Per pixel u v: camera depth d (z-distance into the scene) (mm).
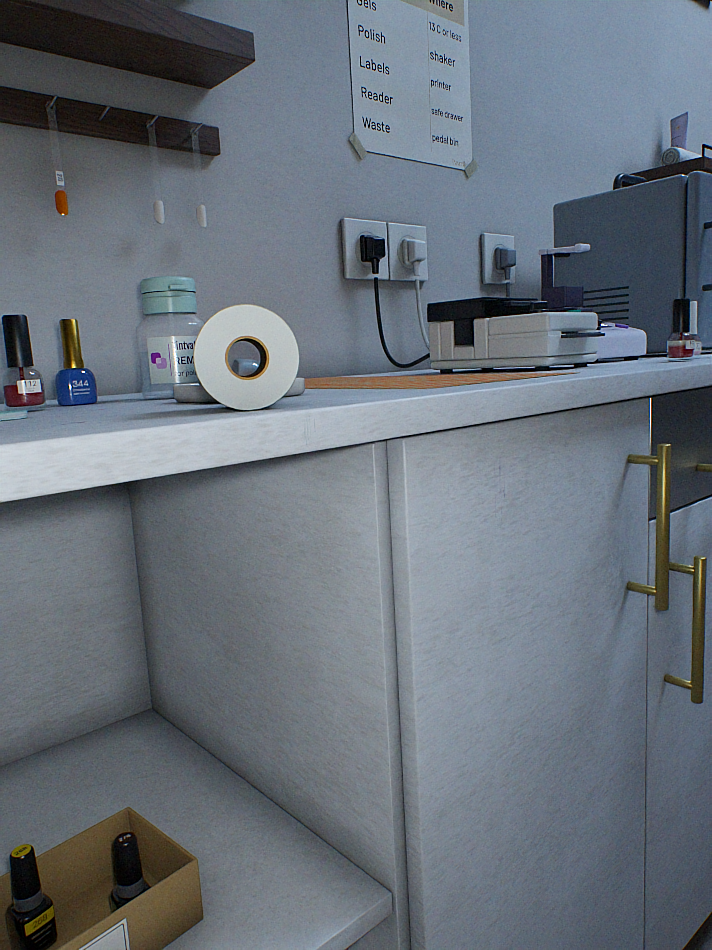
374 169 1039
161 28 709
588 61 1372
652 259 1097
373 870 559
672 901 840
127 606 828
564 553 621
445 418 486
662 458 652
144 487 782
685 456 763
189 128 830
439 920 548
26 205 733
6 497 305
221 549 670
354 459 504
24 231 734
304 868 574
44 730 777
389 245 1060
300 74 941
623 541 689
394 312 1089
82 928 522
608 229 1146
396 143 1061
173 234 842
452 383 602
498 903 599
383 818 540
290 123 937
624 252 1130
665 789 801
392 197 1067
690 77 1647
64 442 319
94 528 795
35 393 542
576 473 623
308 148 959
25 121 714
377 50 1021
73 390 598
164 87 820
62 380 595
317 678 580
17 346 536
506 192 1242
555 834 651
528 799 616
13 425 411
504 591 568
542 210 1315
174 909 507
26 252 737
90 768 736
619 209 1126
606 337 949
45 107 725
